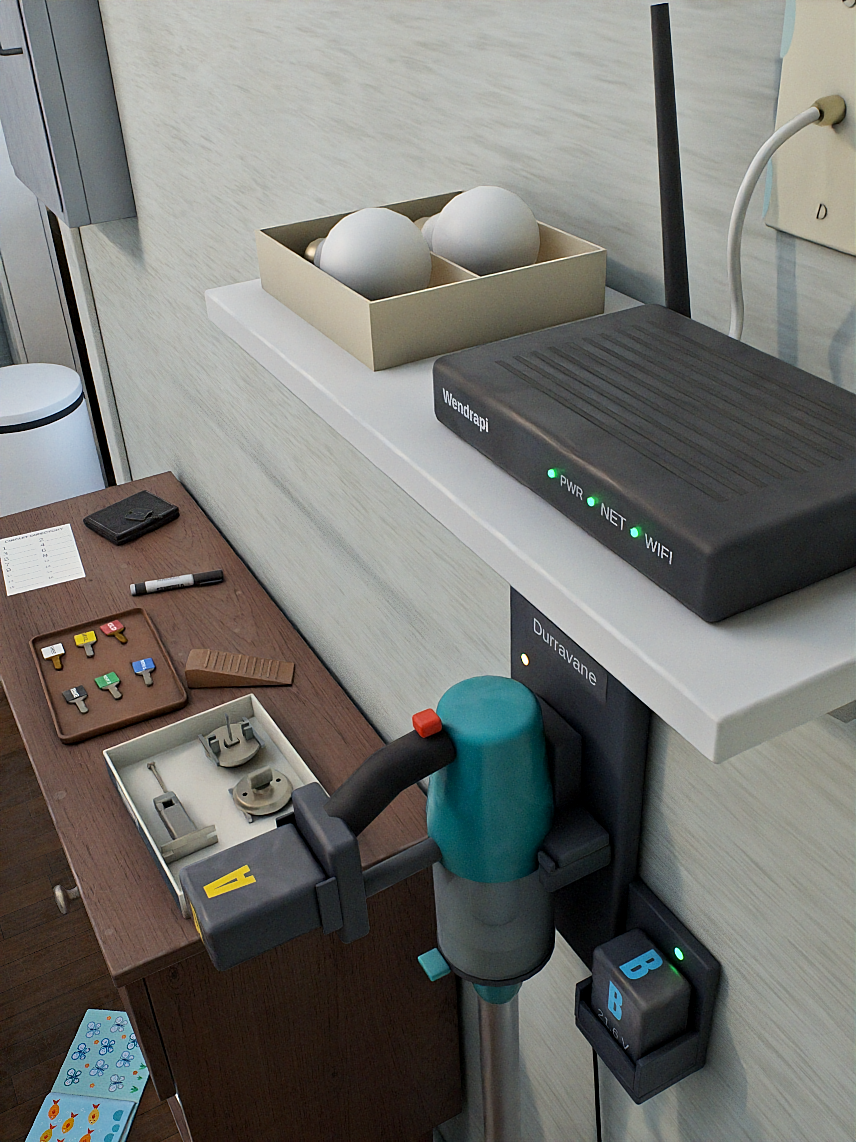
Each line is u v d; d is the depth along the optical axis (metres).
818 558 0.378
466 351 0.494
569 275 0.590
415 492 0.483
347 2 0.830
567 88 0.631
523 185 0.699
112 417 2.128
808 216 0.498
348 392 0.540
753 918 0.718
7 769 2.420
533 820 0.789
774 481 0.386
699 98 0.543
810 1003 0.690
